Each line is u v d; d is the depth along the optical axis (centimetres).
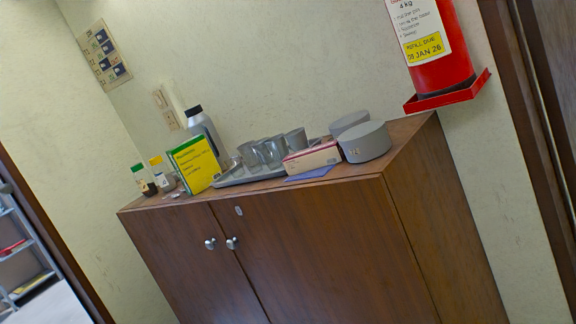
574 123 126.1
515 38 106.0
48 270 452.1
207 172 145.5
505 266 127.8
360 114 120.1
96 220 198.0
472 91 92.8
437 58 95.7
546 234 116.1
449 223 113.0
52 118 190.4
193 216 140.3
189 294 168.9
